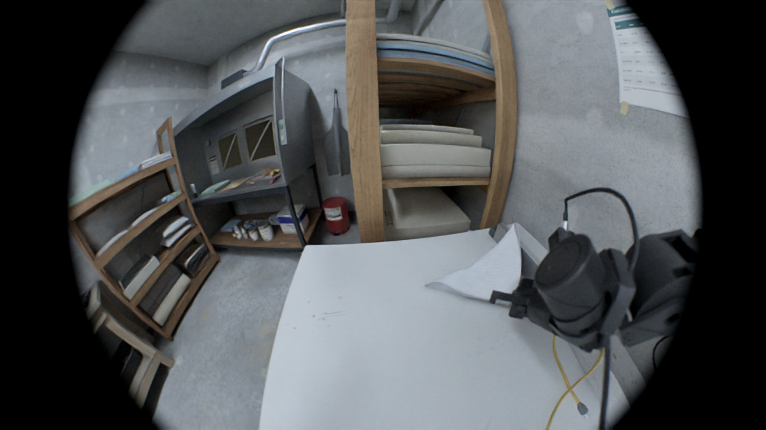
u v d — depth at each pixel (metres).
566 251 0.071
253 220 1.766
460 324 0.233
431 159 0.577
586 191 0.085
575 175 0.237
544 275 0.080
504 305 0.243
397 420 0.085
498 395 0.085
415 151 0.559
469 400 0.095
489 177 0.628
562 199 0.298
